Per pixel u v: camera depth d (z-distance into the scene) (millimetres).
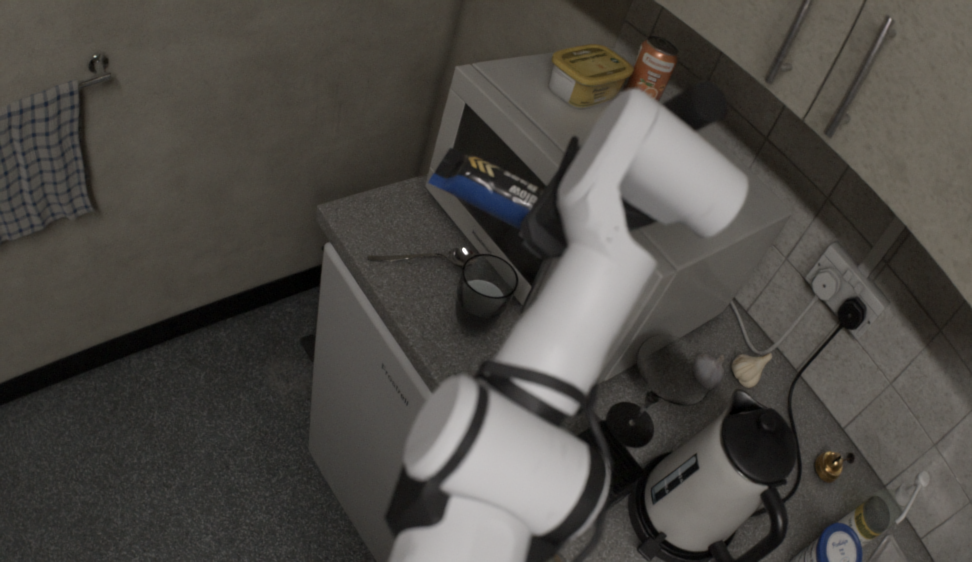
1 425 1581
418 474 437
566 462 451
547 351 472
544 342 474
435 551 410
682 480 818
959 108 506
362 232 1138
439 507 429
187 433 1766
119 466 1640
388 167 1979
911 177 591
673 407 1048
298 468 1790
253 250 1896
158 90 1309
